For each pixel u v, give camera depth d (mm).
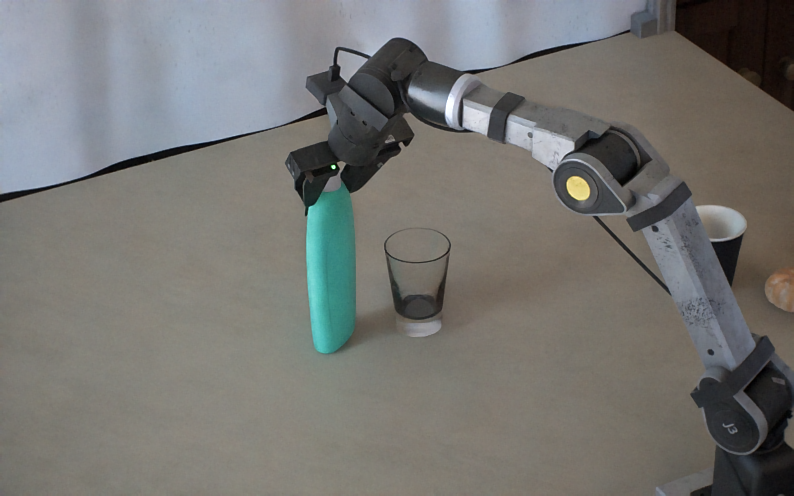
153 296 2705
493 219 2840
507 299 2683
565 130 2217
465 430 2463
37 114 2879
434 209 2864
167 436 2466
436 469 2405
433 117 2292
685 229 2198
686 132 3019
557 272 2731
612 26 3260
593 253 2766
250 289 2714
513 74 3173
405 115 3077
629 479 2383
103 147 2958
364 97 2321
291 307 2679
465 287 2707
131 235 2826
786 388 2259
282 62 3017
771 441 2259
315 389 2535
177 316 2667
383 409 2500
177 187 2925
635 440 2441
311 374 2560
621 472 2394
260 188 2918
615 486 2374
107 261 2775
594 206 2201
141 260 2775
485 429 2464
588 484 2378
